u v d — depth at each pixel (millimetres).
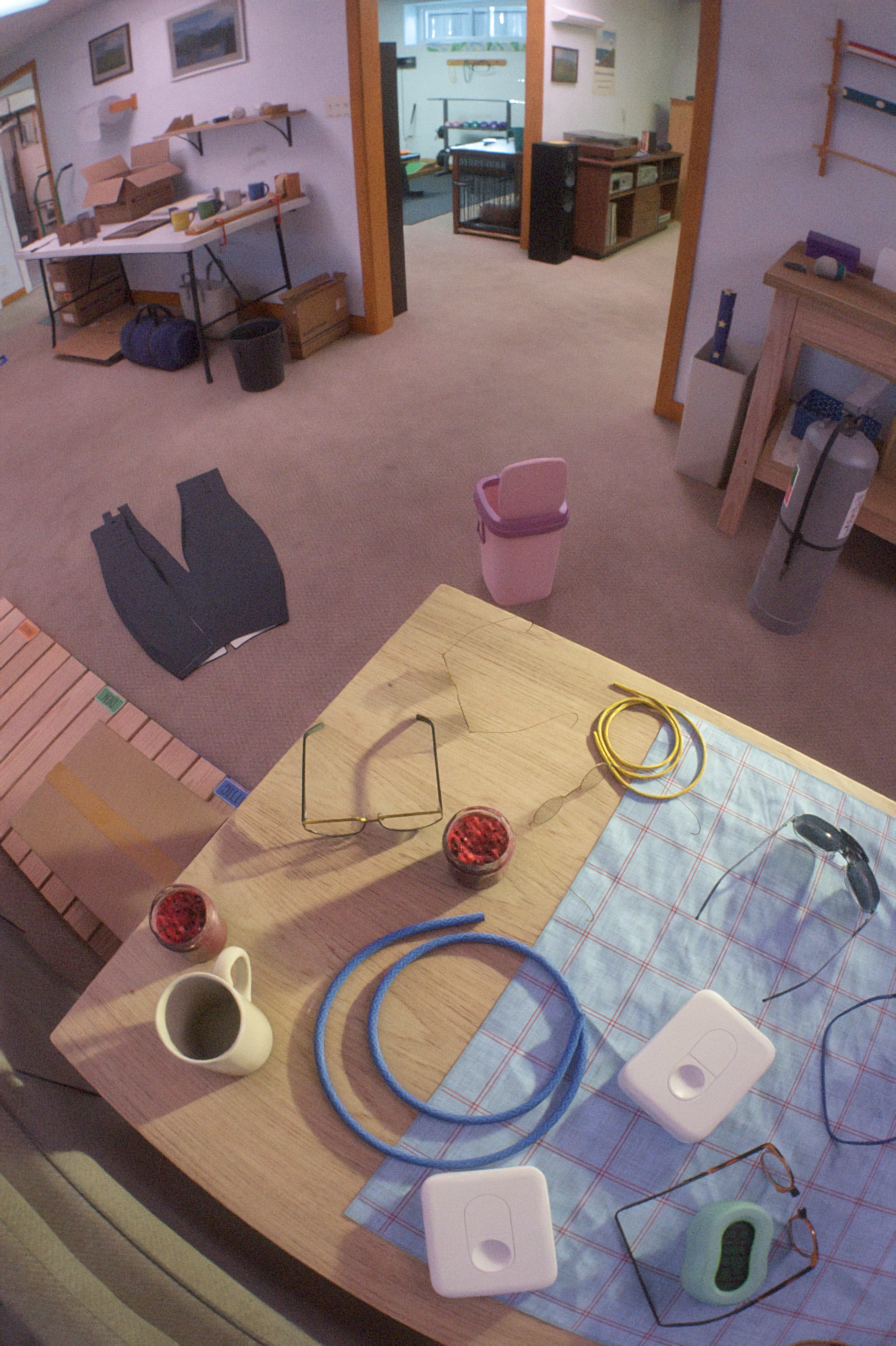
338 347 2944
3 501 2339
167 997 494
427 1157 494
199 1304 358
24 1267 307
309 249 2812
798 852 664
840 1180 449
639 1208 458
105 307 3591
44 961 1150
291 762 737
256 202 2391
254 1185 470
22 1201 382
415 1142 503
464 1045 560
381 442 2411
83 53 2186
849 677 1759
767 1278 397
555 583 1962
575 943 616
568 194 3399
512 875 661
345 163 2346
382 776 728
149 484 2317
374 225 2573
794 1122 493
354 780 724
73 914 1315
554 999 584
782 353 1572
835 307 1350
